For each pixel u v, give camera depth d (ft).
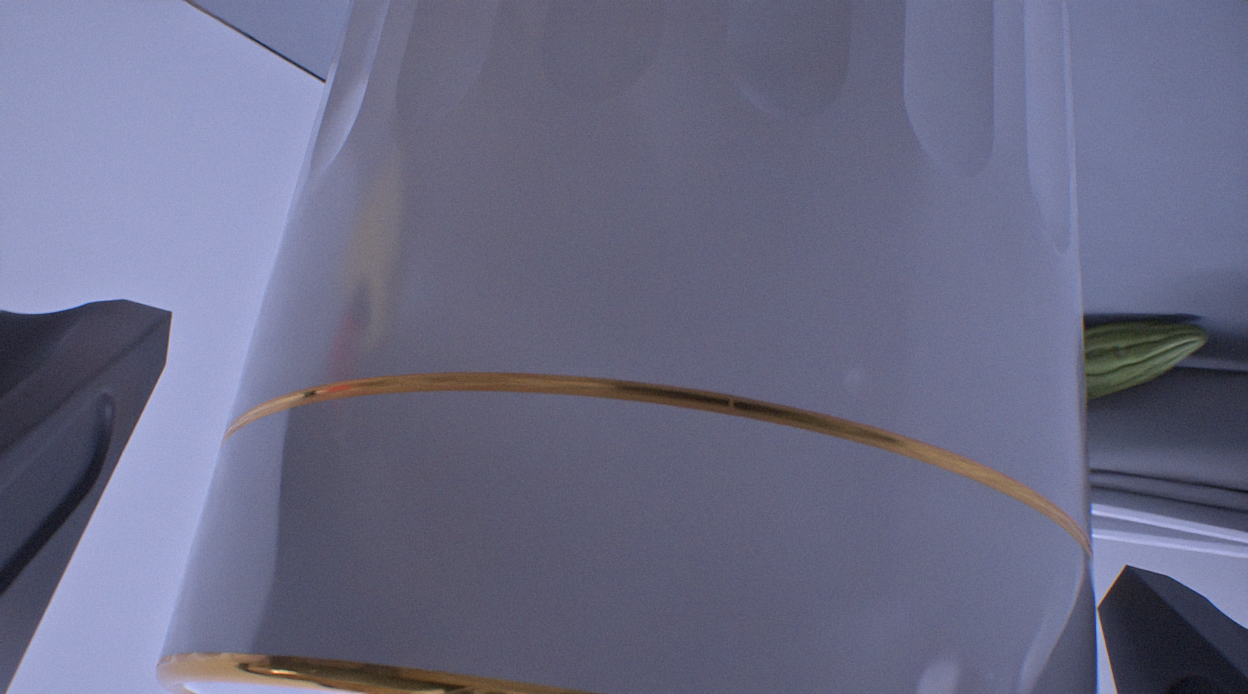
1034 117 0.313
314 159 0.343
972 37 0.300
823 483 0.238
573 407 0.244
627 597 0.226
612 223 0.260
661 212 0.259
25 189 1.115
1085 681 0.271
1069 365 0.298
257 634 0.257
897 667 0.230
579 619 0.226
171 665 0.287
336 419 0.269
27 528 0.233
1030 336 0.281
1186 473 1.623
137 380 0.279
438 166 0.285
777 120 0.268
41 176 1.126
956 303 0.267
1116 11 0.881
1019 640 0.249
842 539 0.235
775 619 0.226
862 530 0.237
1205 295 1.505
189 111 1.249
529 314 0.255
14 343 0.260
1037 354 0.282
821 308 0.253
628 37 0.282
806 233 0.258
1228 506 1.602
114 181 1.188
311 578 0.253
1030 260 0.289
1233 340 1.680
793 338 0.249
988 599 0.246
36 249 1.130
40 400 0.225
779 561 0.230
